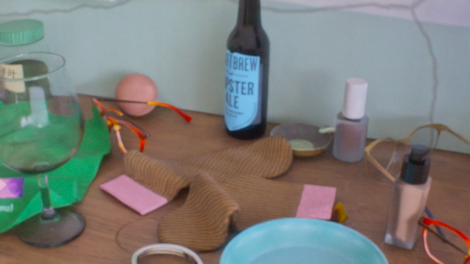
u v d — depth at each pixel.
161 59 0.833
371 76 0.748
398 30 0.712
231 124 0.761
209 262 0.541
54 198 0.576
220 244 0.558
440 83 0.723
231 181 0.656
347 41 0.739
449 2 0.676
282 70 0.783
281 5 0.746
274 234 0.559
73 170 0.671
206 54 0.808
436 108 0.738
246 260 0.534
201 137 0.771
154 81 0.852
